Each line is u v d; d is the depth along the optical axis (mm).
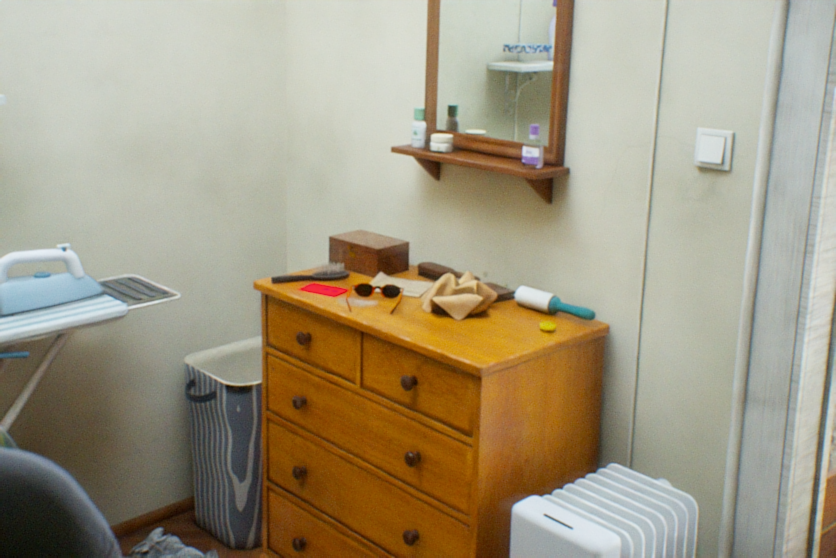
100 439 3164
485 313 2572
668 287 2402
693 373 2386
